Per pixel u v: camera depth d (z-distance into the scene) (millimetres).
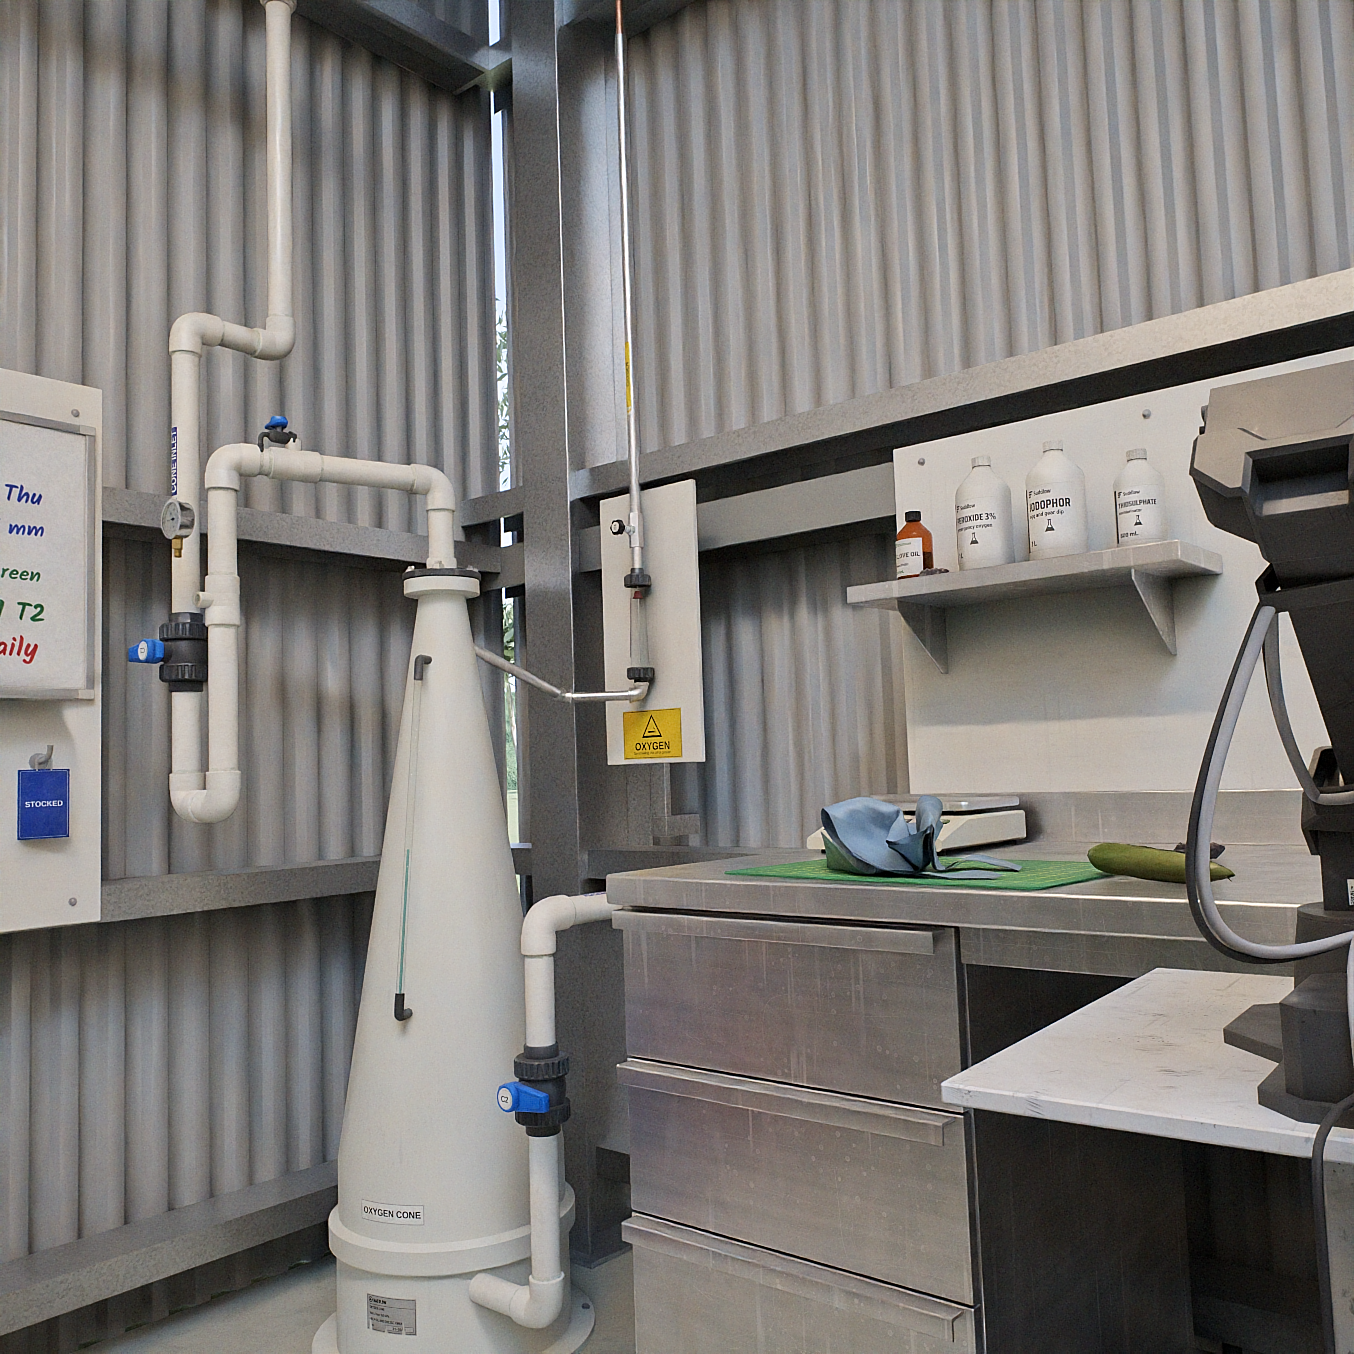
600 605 2850
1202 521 1893
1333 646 616
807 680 2560
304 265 2795
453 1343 2054
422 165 3087
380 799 2840
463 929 2186
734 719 2683
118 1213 2312
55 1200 2237
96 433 2233
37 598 2119
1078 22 2250
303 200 2806
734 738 2711
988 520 1989
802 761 2561
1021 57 2321
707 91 2835
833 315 2567
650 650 2491
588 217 2923
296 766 2703
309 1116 2637
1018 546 2090
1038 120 2295
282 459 2184
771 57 2686
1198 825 596
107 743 2369
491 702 3124
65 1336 2223
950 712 2162
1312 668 634
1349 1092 588
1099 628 1992
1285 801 1703
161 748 2447
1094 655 1996
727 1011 1511
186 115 2612
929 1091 1327
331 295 2852
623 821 2852
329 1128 2698
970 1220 1294
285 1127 2590
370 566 2864
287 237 2414
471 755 2275
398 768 2285
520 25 2861
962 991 1320
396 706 2911
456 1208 2078
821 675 2566
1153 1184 1694
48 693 2061
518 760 3173
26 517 2116
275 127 2422
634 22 2959
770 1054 1466
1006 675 2096
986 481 2000
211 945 2521
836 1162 1400
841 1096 1399
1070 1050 753
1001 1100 667
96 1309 2289
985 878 1342
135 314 2501
